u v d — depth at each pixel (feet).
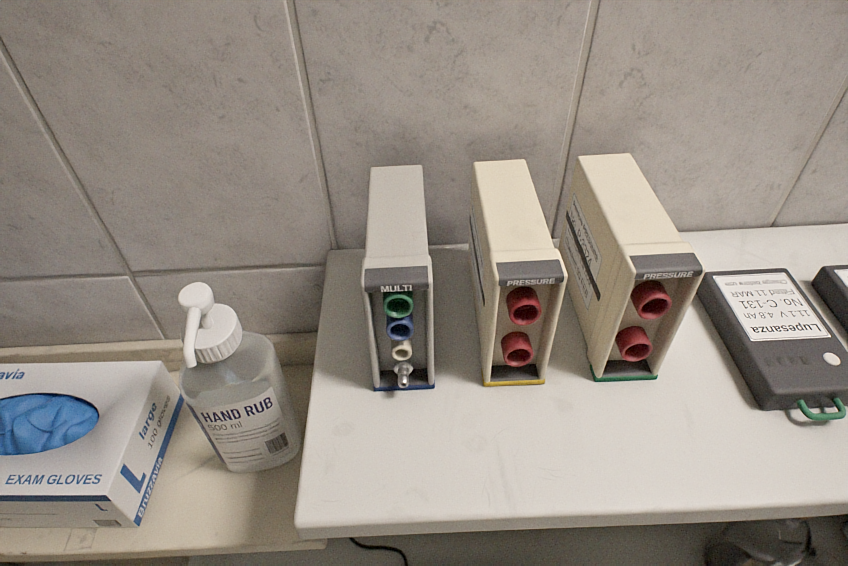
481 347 1.194
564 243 1.380
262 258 1.558
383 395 1.180
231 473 1.594
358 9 1.090
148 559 3.255
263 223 1.467
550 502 1.004
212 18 1.094
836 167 1.399
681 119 1.288
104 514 1.429
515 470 1.049
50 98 1.202
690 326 1.283
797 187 1.441
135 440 1.481
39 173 1.337
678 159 1.366
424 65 1.174
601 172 1.201
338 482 1.046
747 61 1.193
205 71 1.169
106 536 1.481
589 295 1.201
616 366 1.188
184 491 1.561
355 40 1.133
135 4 1.071
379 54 1.154
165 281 1.612
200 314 1.168
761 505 0.990
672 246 1.001
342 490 1.034
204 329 1.249
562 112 1.263
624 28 1.135
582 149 1.336
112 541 1.471
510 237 1.052
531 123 1.280
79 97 1.203
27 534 1.491
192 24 1.101
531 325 1.112
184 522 1.499
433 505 1.007
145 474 1.529
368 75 1.186
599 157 1.246
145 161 1.321
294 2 1.081
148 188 1.377
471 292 1.388
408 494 1.024
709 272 1.315
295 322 1.764
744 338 1.172
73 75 1.167
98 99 1.207
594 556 2.823
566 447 1.079
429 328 1.046
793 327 1.186
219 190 1.387
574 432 1.101
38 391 1.570
